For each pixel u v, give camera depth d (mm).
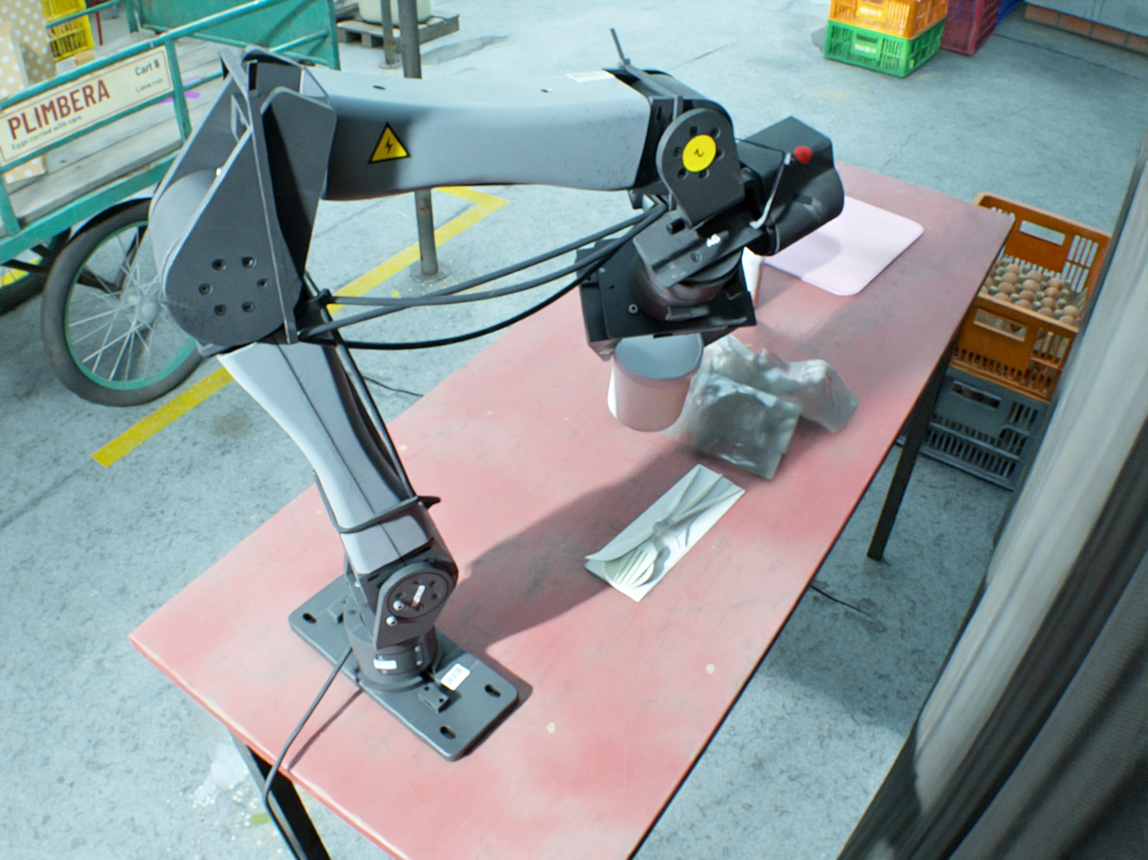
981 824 271
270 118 362
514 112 427
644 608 730
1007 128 3489
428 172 421
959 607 1647
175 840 1274
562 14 4464
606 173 469
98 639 1554
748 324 662
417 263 2550
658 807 599
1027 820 220
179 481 1873
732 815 1341
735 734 1450
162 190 423
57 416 2029
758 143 536
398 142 404
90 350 2231
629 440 883
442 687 662
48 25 2204
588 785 611
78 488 1848
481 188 2911
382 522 543
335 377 465
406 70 2110
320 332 433
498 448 872
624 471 850
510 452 868
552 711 656
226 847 1273
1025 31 4701
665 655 695
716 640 706
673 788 610
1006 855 230
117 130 1849
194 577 1676
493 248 2616
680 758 627
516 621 718
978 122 3517
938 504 1854
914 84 3827
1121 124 3652
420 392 2111
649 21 4386
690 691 670
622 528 796
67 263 1721
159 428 2001
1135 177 1102
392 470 533
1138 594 187
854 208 1259
